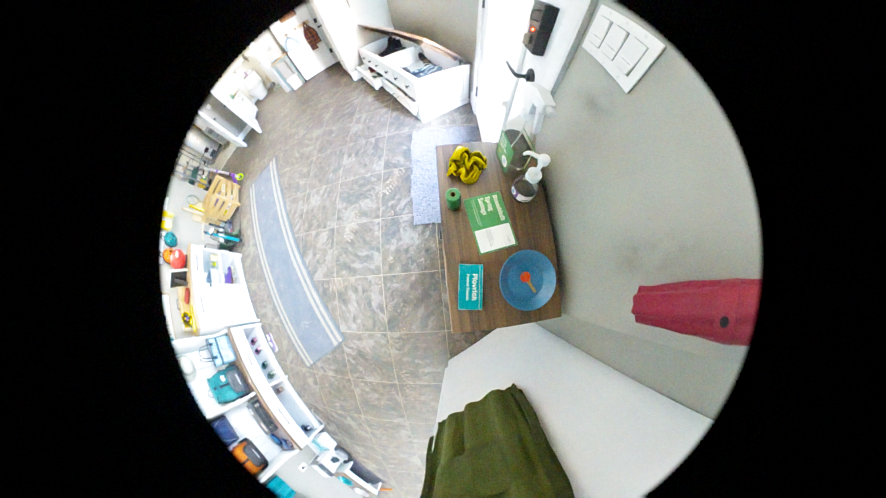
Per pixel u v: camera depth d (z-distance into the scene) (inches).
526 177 14.87
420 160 51.97
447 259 17.89
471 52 34.54
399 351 46.84
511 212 18.39
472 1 16.45
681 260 5.08
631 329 8.64
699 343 3.38
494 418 15.24
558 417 12.20
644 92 4.18
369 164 52.81
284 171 53.59
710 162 2.33
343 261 49.46
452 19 25.22
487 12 15.93
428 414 44.54
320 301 47.99
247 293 47.24
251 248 50.02
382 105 56.09
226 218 48.01
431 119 54.72
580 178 13.06
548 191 19.25
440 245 49.92
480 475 8.29
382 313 47.96
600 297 12.26
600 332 12.56
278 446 23.10
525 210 18.42
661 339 6.01
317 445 36.33
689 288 3.48
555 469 6.34
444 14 24.27
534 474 6.71
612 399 9.77
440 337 47.35
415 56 46.04
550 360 21.60
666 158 4.82
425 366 46.41
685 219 4.59
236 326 34.45
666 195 5.52
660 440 3.29
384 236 50.21
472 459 10.44
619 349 10.63
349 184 52.11
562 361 19.68
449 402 26.25
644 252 7.73
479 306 16.57
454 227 18.22
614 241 10.38
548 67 10.69
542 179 20.11
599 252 12.19
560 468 6.47
